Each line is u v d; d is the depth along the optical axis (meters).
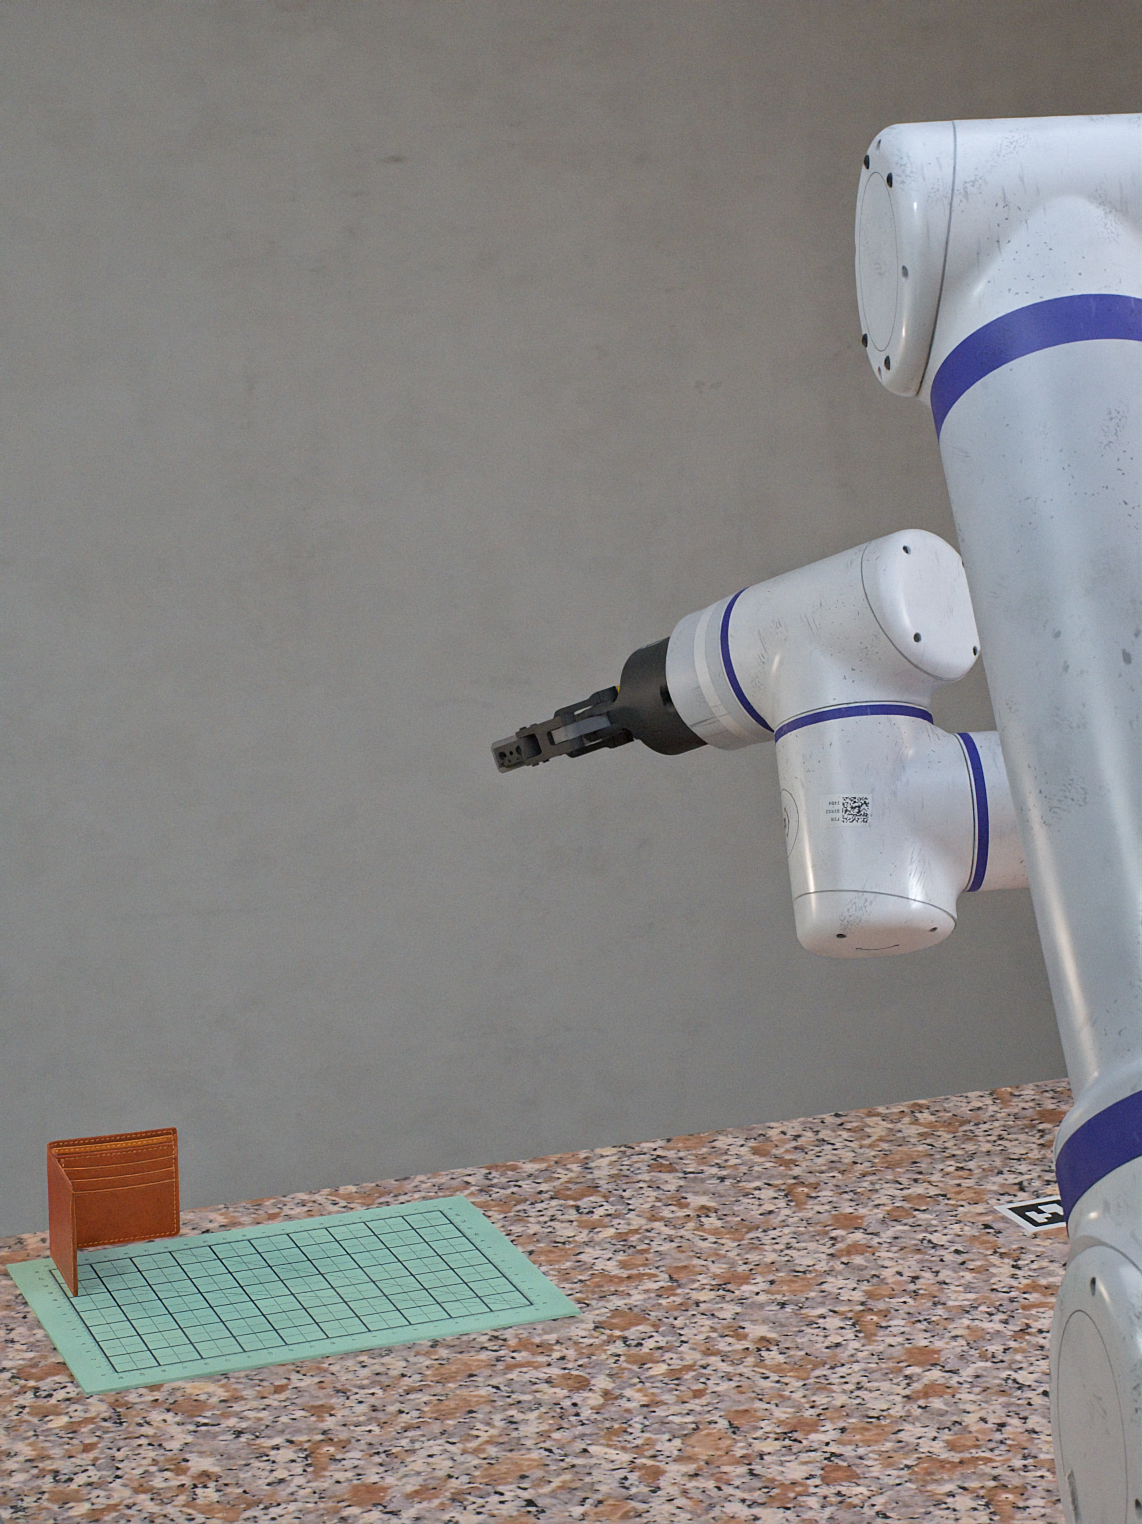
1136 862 1.609
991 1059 3.763
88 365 3.248
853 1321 2.210
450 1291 2.269
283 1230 2.379
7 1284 2.308
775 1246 2.333
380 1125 3.510
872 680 2.316
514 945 3.526
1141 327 1.754
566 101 3.372
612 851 3.546
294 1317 2.235
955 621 2.328
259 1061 3.447
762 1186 2.440
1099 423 1.718
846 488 3.565
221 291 3.281
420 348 3.365
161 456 3.291
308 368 3.327
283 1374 2.157
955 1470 2.002
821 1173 2.461
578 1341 2.192
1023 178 1.788
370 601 3.397
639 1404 2.100
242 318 3.294
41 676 3.289
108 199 3.224
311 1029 3.461
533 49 3.349
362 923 3.460
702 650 2.394
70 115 3.196
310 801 3.414
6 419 3.229
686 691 2.406
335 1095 3.485
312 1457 2.042
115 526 3.287
